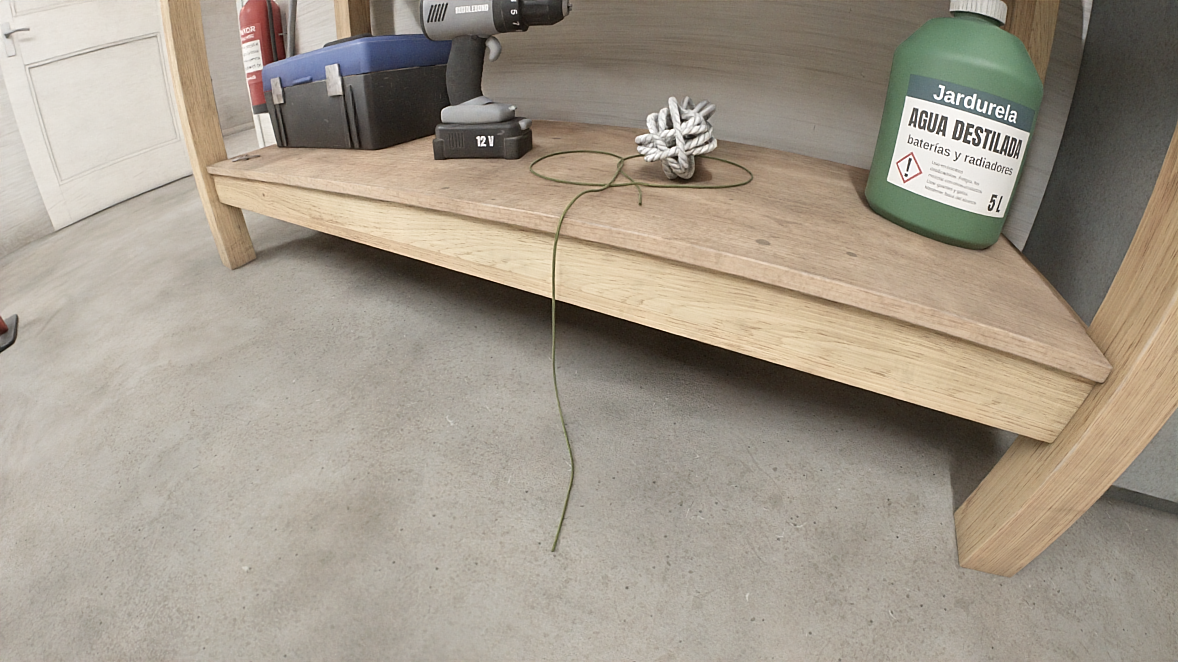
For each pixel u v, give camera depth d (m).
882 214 0.392
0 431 0.316
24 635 0.146
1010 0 0.353
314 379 0.519
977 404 0.254
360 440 0.440
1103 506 0.308
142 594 0.233
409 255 0.472
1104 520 0.292
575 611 0.302
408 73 0.604
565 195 0.392
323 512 0.357
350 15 0.852
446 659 0.260
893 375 0.281
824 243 0.320
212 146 0.672
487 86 0.913
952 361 0.253
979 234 0.323
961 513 0.335
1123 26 0.264
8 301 0.653
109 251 0.936
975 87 0.265
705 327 0.340
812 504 0.384
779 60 0.634
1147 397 0.158
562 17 0.448
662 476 0.421
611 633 0.287
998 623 0.242
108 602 0.212
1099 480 0.197
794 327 0.304
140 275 0.782
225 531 0.315
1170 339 0.139
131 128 1.438
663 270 0.333
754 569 0.330
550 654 0.271
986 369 0.241
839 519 0.366
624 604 0.308
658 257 0.330
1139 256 0.166
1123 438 0.177
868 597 0.294
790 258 0.291
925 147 0.321
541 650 0.273
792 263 0.284
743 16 0.622
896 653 0.246
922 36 0.298
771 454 0.442
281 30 1.082
